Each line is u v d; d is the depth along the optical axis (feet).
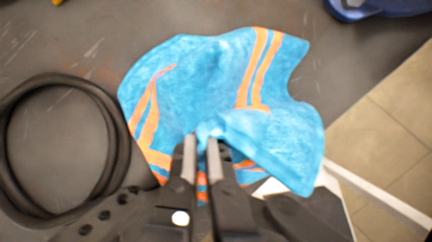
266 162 0.363
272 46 0.740
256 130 0.380
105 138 0.959
